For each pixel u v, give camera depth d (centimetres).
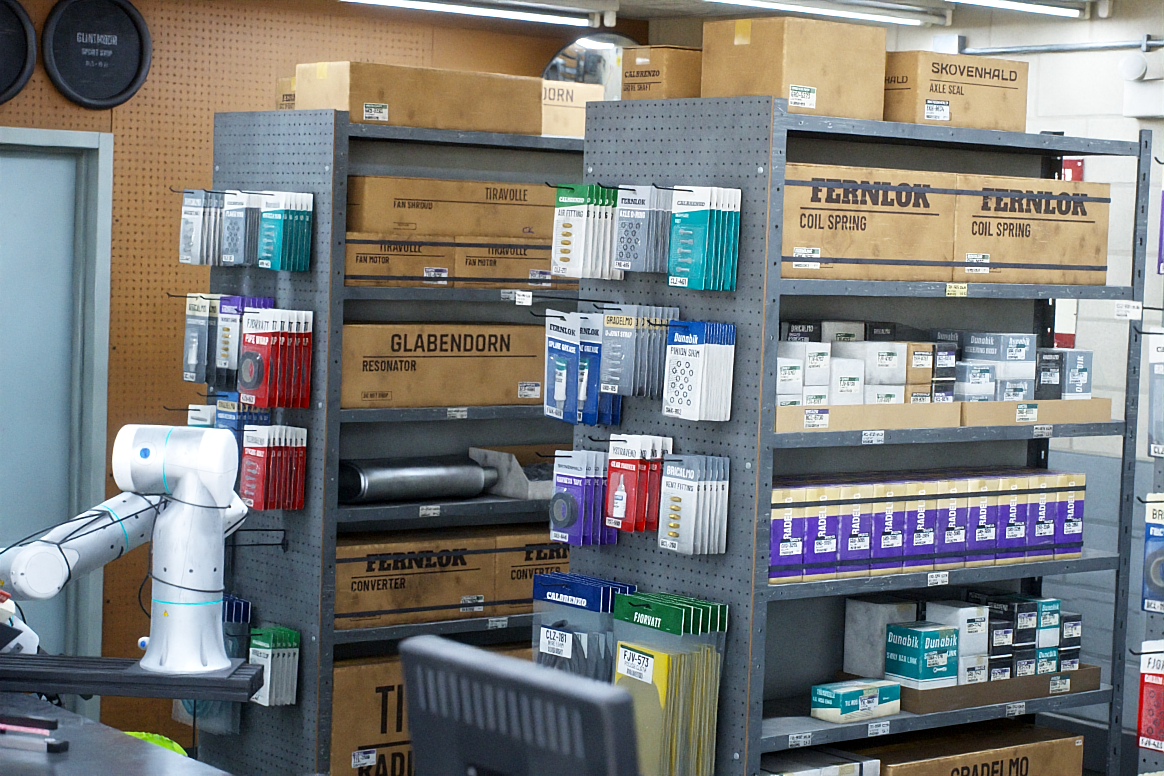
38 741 375.9
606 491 527.4
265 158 639.7
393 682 639.9
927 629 535.7
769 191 491.5
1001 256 538.5
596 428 536.0
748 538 497.3
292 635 626.5
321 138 617.9
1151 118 710.9
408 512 636.9
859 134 506.9
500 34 848.5
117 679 420.1
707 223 491.3
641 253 506.4
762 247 492.8
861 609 547.8
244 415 634.2
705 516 497.7
